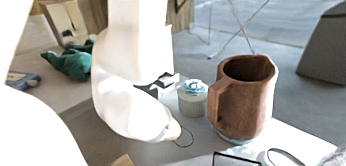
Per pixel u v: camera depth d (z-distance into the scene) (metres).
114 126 0.266
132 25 0.226
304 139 0.420
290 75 2.043
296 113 1.594
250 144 0.416
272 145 0.411
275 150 0.401
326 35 1.742
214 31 3.331
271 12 3.924
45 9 0.849
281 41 2.761
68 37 0.925
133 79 0.250
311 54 1.870
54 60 0.720
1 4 0.209
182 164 0.390
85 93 0.630
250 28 3.299
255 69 0.402
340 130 1.452
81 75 0.664
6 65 0.226
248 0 4.948
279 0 4.612
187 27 3.422
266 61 0.371
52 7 0.837
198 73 2.232
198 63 2.434
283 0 4.567
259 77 0.402
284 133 0.434
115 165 0.385
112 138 0.462
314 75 1.936
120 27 0.229
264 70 0.378
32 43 1.114
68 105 0.584
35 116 0.140
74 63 0.687
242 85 0.325
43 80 0.724
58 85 0.685
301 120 1.531
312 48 1.843
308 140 0.418
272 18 3.620
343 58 1.751
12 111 0.132
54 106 0.586
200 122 0.479
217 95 0.323
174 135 0.355
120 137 0.462
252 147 0.409
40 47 1.100
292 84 1.914
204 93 0.473
